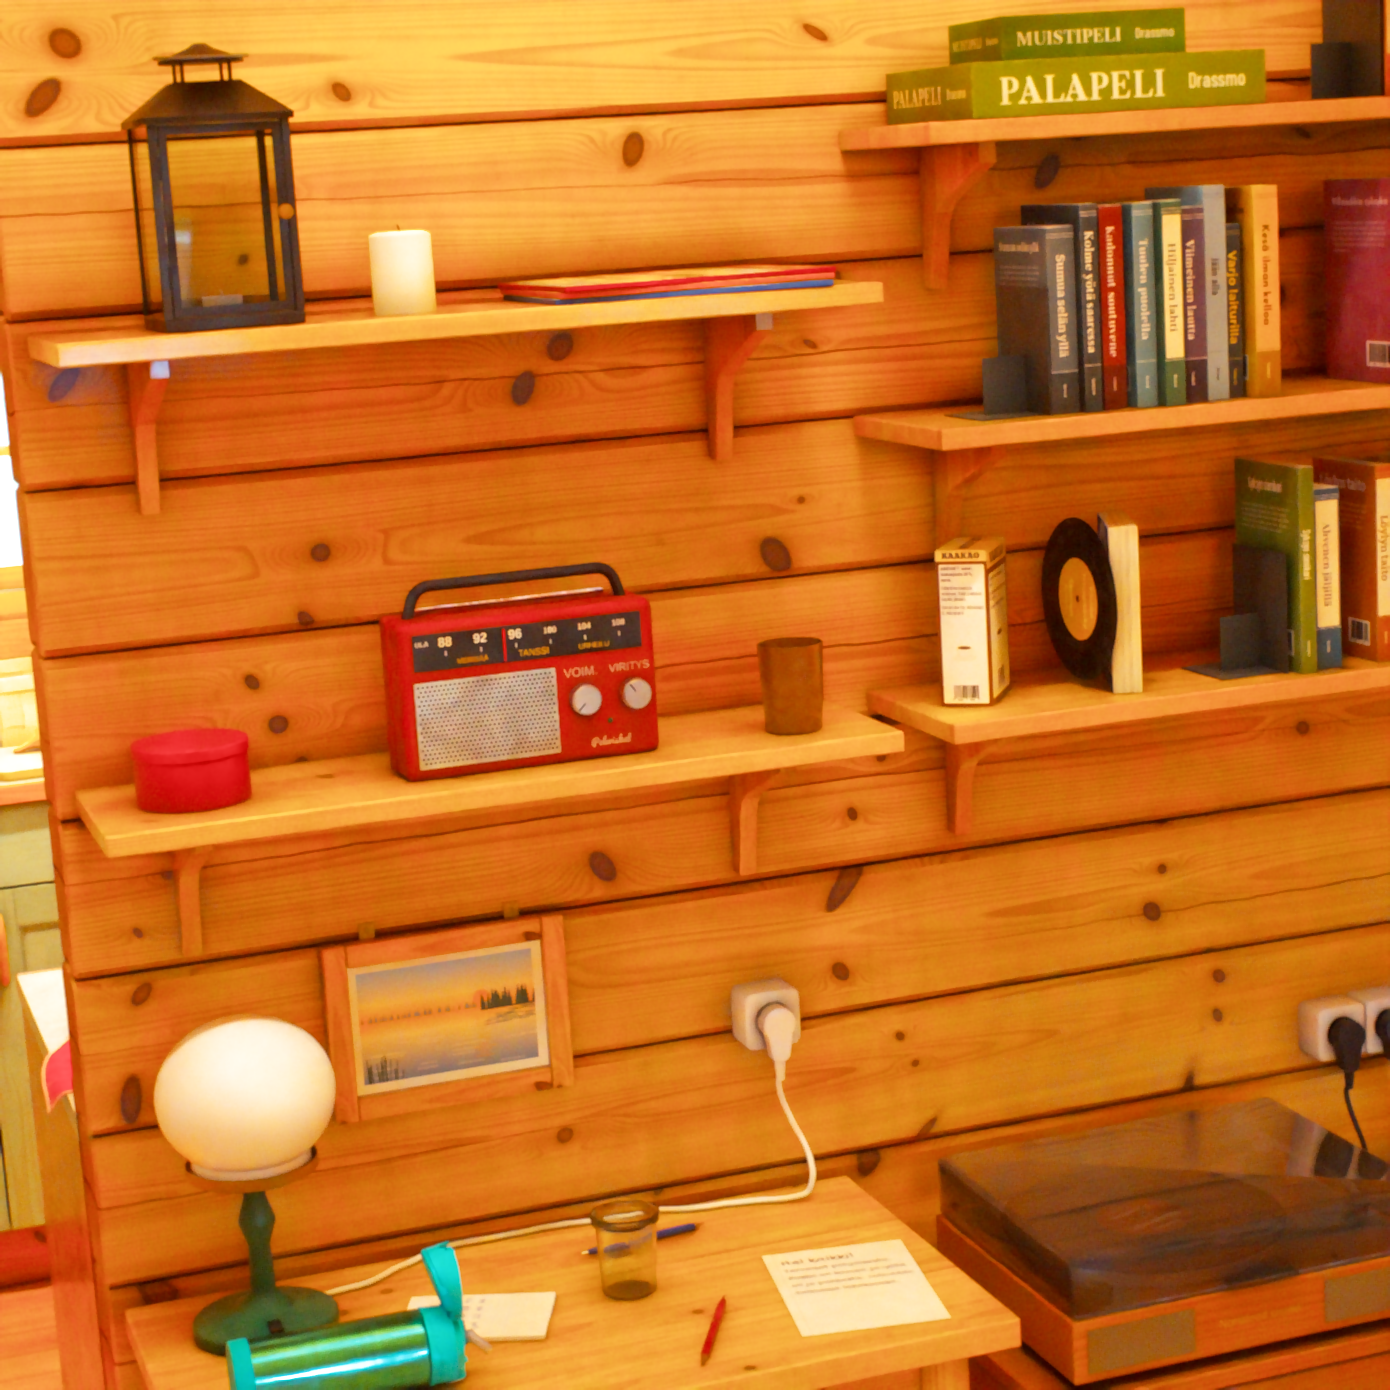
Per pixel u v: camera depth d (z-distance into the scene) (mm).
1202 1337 2807
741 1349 2664
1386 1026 3264
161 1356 2729
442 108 2790
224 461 2772
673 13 2855
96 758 2775
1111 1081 3226
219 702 2808
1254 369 2908
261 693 2821
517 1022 2960
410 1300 2813
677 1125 3050
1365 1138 3357
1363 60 2937
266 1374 2544
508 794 2683
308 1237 2928
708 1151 3067
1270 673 2992
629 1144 3034
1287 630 2980
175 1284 2891
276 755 2836
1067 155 3026
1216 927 3241
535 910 2964
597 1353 2675
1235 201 2905
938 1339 2670
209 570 2784
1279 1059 3298
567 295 2628
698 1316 2747
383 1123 2936
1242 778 3222
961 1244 2999
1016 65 2747
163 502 2758
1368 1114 3353
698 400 2929
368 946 2879
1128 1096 3237
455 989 2931
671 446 2926
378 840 2886
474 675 2710
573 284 2654
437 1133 2958
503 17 2797
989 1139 3184
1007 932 3150
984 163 2836
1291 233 3139
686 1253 2908
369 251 2643
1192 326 2879
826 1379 2636
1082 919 3180
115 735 2778
